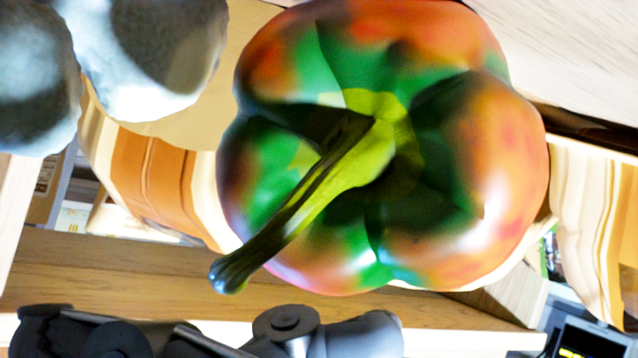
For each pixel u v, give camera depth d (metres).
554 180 0.484
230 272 0.221
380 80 0.231
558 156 0.479
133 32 0.286
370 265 0.235
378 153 0.232
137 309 0.616
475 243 0.224
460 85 0.223
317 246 0.235
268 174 0.238
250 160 0.238
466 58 0.225
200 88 0.305
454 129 0.221
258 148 0.238
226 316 0.673
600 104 0.380
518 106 0.225
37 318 0.160
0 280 0.524
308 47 0.235
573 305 3.260
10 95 0.233
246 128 0.239
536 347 1.050
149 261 0.779
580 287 0.495
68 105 0.247
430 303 1.019
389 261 0.232
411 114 0.231
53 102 0.242
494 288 1.073
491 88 0.223
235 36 0.394
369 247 0.233
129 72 0.291
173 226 0.427
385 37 0.229
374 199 0.236
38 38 0.234
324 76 0.235
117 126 0.421
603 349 3.060
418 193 0.233
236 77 0.241
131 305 0.621
